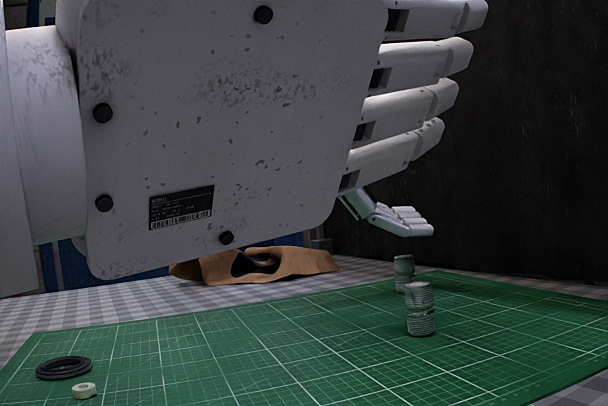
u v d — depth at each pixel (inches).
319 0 4.52
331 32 4.84
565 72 22.15
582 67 21.14
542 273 25.19
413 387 13.11
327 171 6.12
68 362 17.41
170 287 35.17
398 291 25.14
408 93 7.47
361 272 33.65
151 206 4.85
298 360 16.56
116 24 3.56
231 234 5.71
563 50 22.02
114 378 15.82
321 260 35.67
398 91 7.44
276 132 5.25
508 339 15.85
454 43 7.77
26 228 3.25
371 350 16.79
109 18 3.49
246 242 6.05
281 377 15.06
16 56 3.42
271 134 5.23
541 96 23.36
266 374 15.45
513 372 13.00
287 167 5.67
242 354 17.78
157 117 4.30
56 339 21.46
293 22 4.52
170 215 5.07
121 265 5.08
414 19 5.99
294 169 5.76
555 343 14.64
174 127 4.48
